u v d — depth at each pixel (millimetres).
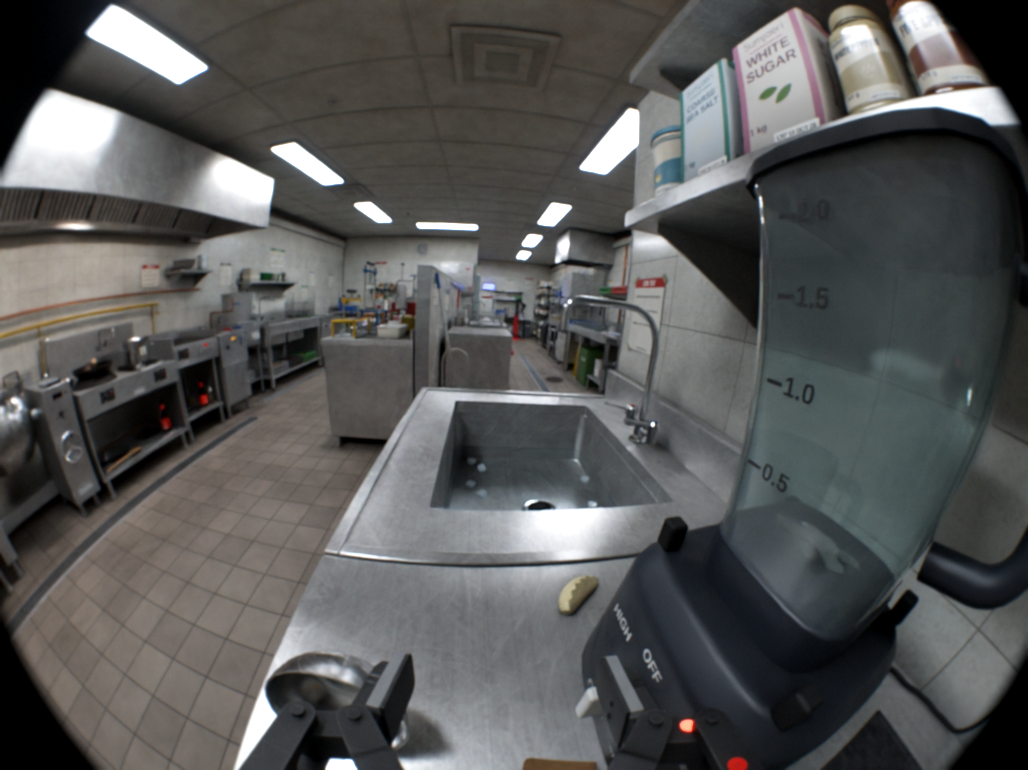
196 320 2436
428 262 6795
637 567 189
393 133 2005
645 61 334
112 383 982
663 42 271
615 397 1083
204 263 2217
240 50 575
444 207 4374
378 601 284
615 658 102
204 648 579
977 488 96
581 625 284
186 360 1799
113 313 1236
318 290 5514
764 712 69
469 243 6782
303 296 4962
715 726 53
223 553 1057
